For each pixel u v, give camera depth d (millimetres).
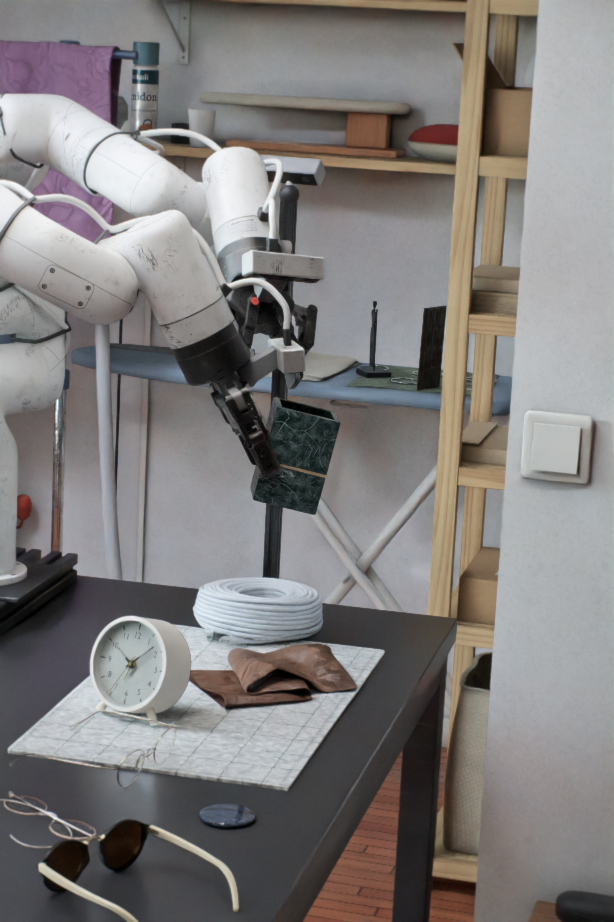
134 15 4574
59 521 4302
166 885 1936
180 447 4739
